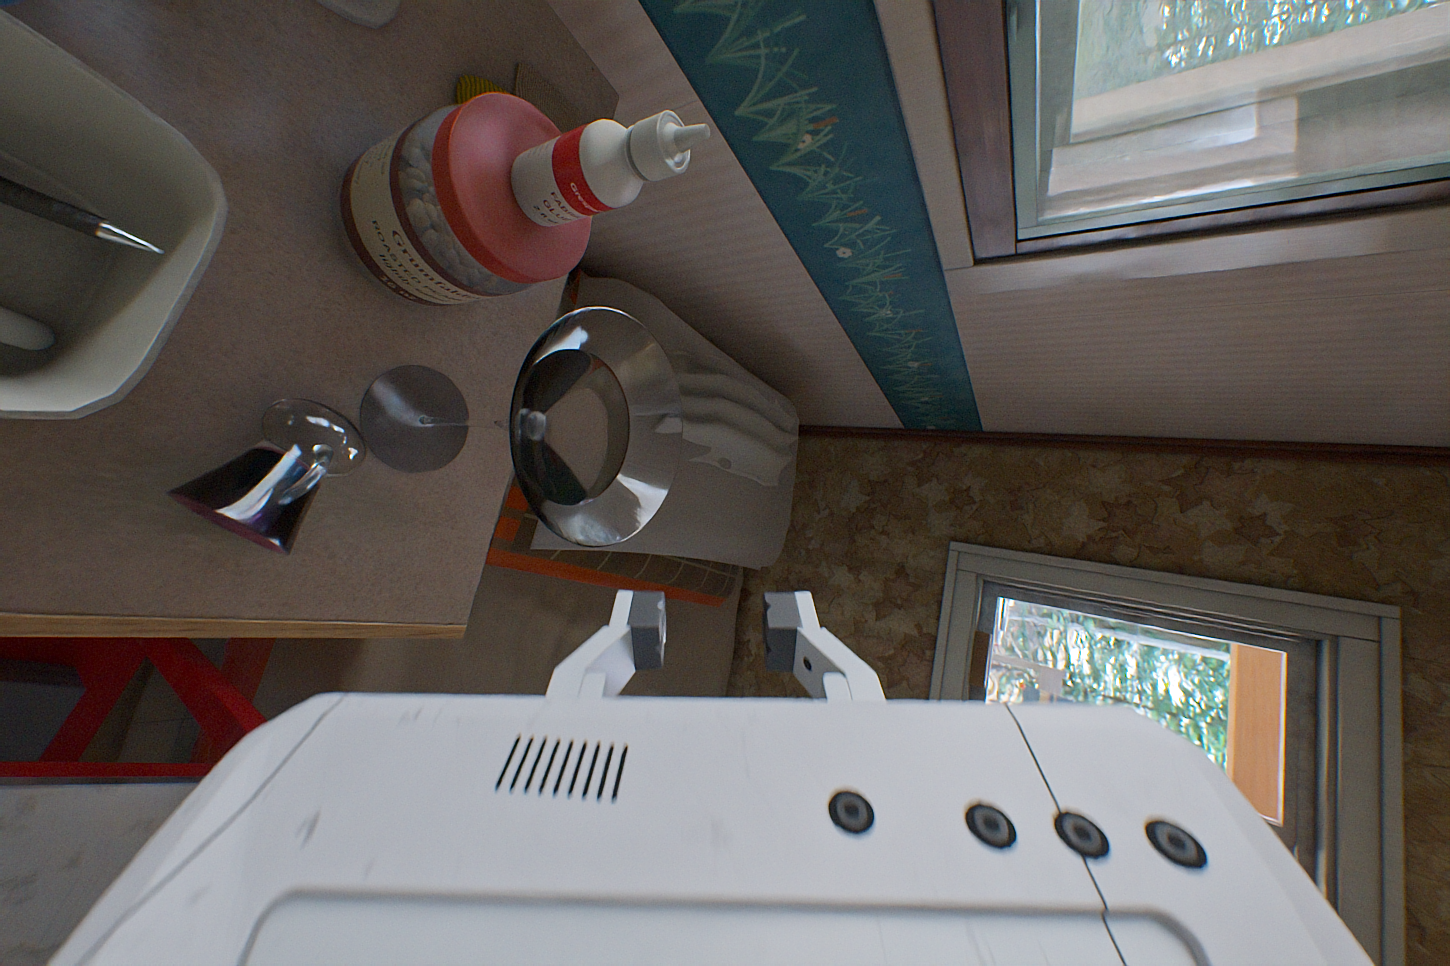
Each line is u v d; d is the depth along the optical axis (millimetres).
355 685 663
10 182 193
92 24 242
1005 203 588
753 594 1547
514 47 418
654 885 84
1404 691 869
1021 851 87
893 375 1105
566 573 925
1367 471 956
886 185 610
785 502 1140
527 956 78
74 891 357
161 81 261
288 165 306
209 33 274
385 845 90
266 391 306
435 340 386
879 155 572
